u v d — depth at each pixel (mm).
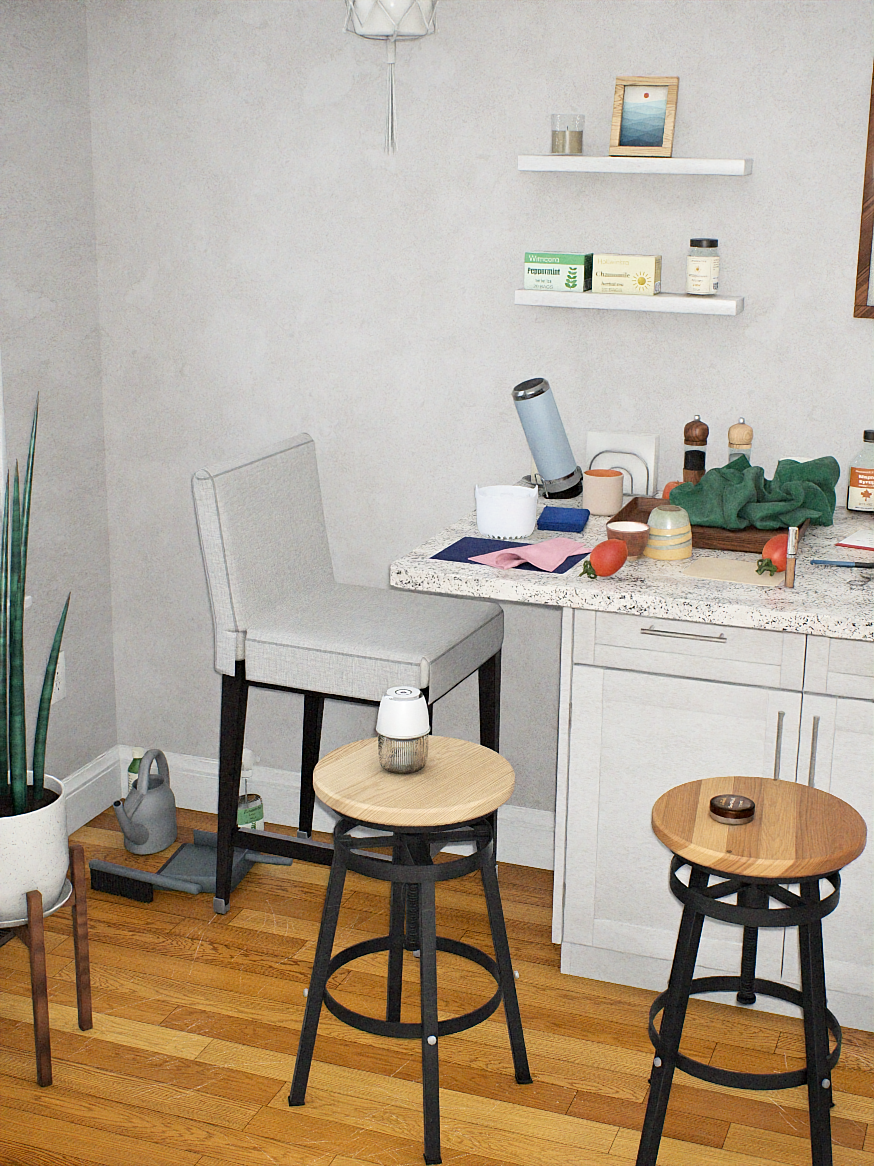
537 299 3429
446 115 3493
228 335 3800
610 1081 3002
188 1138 2822
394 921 3037
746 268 3356
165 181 3759
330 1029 3163
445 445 3681
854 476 3316
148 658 4098
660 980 3304
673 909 3181
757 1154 2795
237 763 3505
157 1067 3031
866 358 3317
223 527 3354
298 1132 2842
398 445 3721
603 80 3362
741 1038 3147
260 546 3478
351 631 3408
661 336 3451
